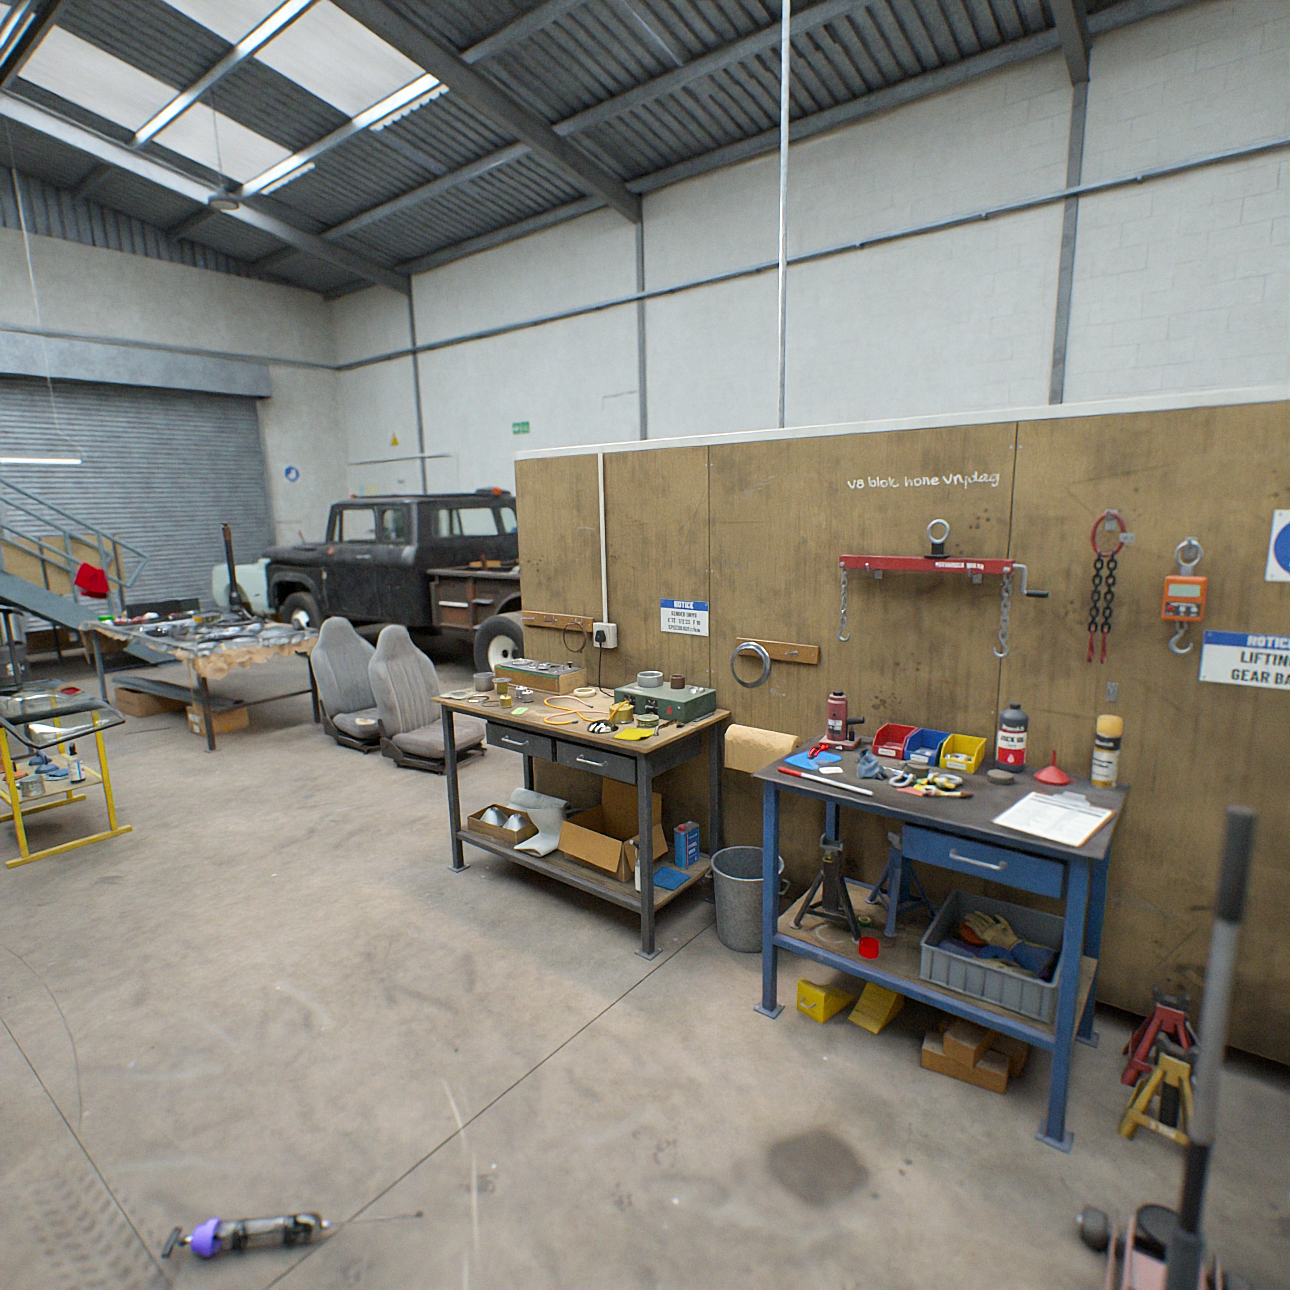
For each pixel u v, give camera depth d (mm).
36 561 8683
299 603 8956
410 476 13071
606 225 9631
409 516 7637
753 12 6420
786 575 2960
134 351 10926
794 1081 2315
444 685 7512
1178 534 2158
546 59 7190
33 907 3451
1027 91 6606
